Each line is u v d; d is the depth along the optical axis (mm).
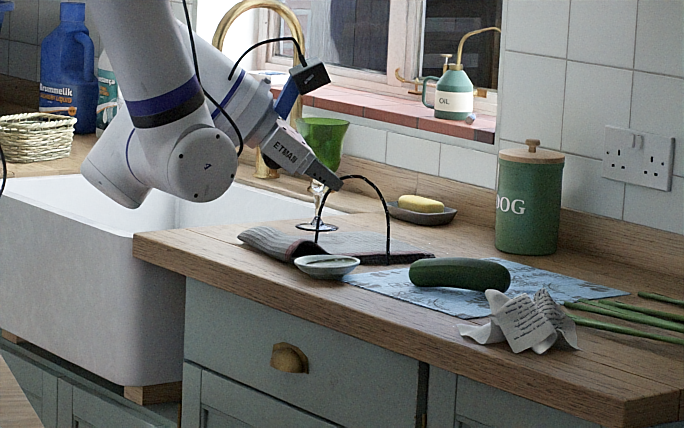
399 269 2760
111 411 3115
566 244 3007
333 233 2973
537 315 2301
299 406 2674
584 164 2978
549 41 3024
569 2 2980
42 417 3320
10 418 2109
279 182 3524
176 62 2303
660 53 2827
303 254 2784
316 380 2636
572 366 2242
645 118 2862
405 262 2825
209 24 3899
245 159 3732
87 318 3082
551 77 3026
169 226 3682
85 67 4027
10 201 3278
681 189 2811
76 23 4045
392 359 2494
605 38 2920
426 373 2461
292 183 3520
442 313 2494
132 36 2271
